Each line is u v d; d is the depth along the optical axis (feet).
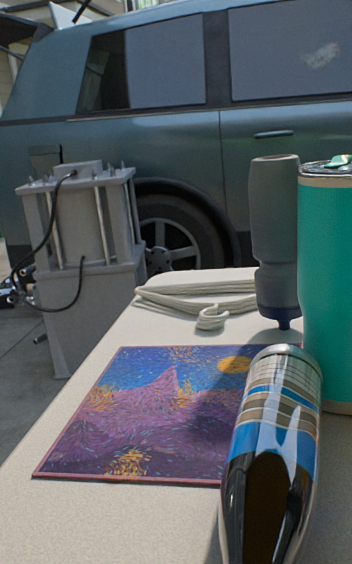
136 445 1.612
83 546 1.259
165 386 1.948
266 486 1.095
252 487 1.099
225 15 8.047
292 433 1.233
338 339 1.567
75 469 1.533
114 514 1.351
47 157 8.665
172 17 8.234
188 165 8.202
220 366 2.051
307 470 1.167
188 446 1.576
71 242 6.979
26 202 6.748
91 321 7.168
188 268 9.037
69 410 1.882
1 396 7.137
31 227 6.845
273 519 1.041
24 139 8.764
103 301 7.072
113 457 1.567
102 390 1.975
